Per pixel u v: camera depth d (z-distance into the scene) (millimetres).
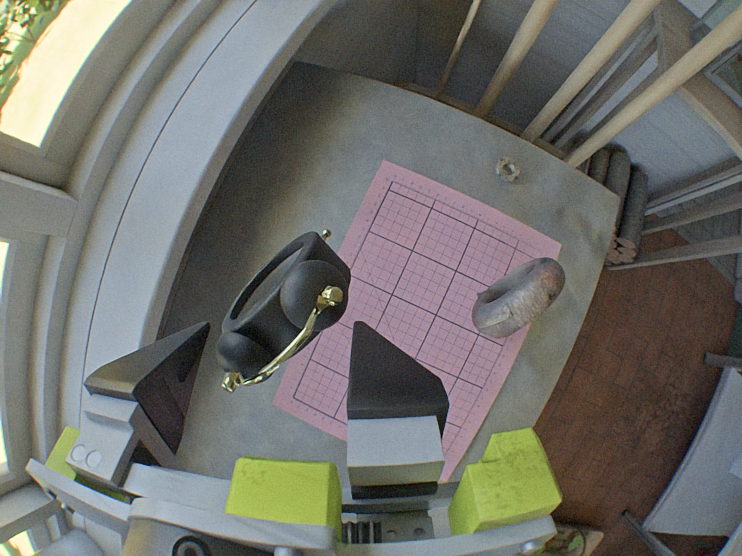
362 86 354
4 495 159
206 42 265
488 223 335
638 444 1082
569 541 1080
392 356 104
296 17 257
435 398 80
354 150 351
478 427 328
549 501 54
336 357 342
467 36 761
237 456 350
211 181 272
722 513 763
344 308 129
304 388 343
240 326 128
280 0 260
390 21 620
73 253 258
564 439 1119
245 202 359
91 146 243
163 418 88
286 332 131
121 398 76
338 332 343
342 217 350
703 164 619
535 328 330
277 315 128
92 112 237
